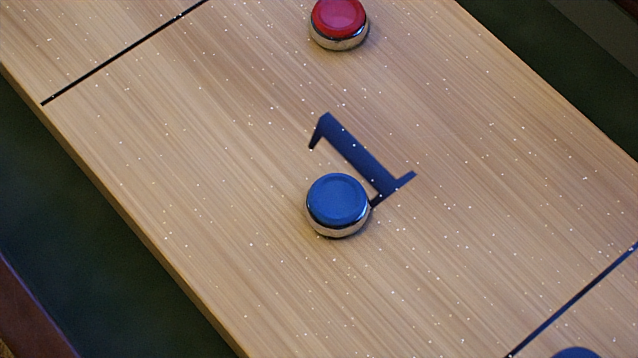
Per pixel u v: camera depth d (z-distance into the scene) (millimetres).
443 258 908
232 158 954
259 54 1009
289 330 876
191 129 969
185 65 1003
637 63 1041
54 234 967
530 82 996
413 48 1014
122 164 951
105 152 956
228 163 952
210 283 896
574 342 873
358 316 882
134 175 945
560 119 976
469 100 986
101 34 1019
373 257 908
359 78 997
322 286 895
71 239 964
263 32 1022
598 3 1034
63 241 963
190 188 939
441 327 878
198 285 895
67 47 1012
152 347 916
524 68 1003
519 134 968
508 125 973
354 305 887
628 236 919
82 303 935
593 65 1060
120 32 1021
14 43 1014
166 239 915
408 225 923
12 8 1034
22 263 953
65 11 1032
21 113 1029
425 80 996
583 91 1045
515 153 959
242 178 945
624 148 1014
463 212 930
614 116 1031
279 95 987
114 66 1002
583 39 1075
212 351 914
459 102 985
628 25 1017
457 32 1023
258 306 886
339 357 865
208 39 1017
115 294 939
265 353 866
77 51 1010
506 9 1093
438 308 886
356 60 1007
